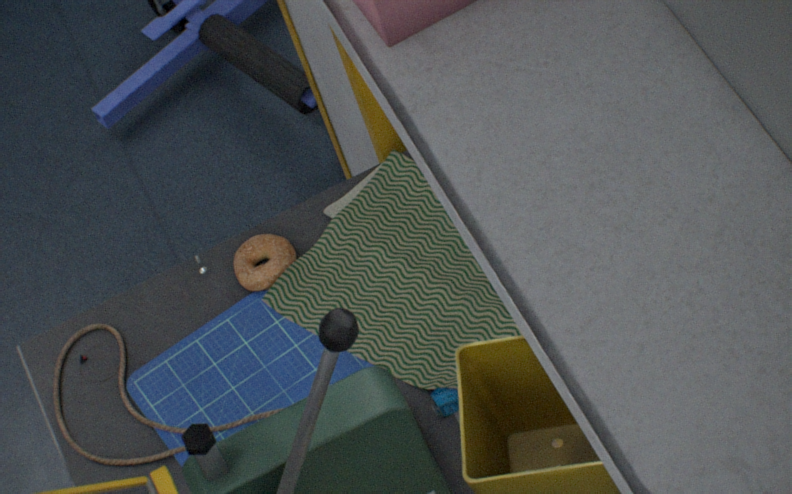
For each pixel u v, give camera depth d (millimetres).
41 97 4310
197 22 4193
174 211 4032
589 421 1618
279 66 4031
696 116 1779
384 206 2803
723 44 1755
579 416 1632
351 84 2936
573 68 1844
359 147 3317
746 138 1752
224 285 2785
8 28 4466
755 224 1696
